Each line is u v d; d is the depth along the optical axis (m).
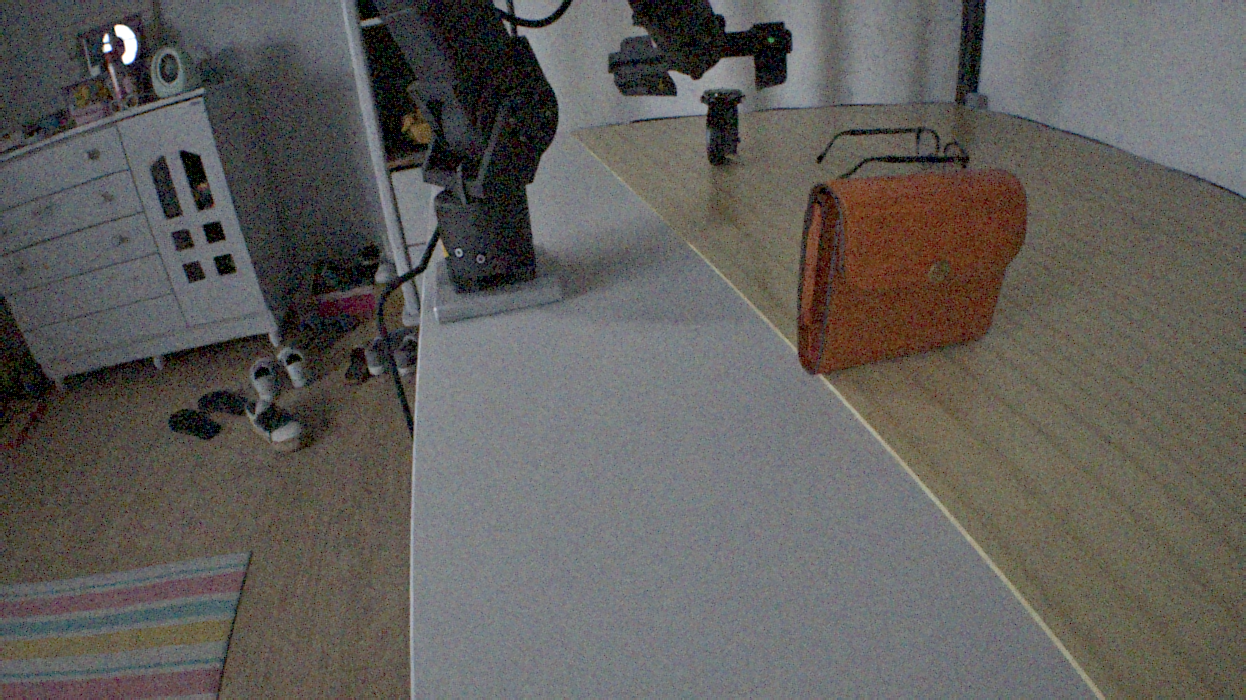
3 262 1.586
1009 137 0.748
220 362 1.965
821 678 0.164
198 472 1.446
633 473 0.252
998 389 0.268
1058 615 0.162
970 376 0.280
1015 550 0.188
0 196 1.483
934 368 0.289
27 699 0.835
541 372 0.325
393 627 1.028
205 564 1.162
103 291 1.737
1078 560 0.178
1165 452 0.213
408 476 1.387
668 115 0.948
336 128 2.041
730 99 0.603
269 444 1.532
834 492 0.230
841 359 0.283
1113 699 0.133
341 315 2.061
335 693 0.911
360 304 2.174
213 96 1.606
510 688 0.172
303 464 1.450
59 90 1.694
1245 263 0.367
